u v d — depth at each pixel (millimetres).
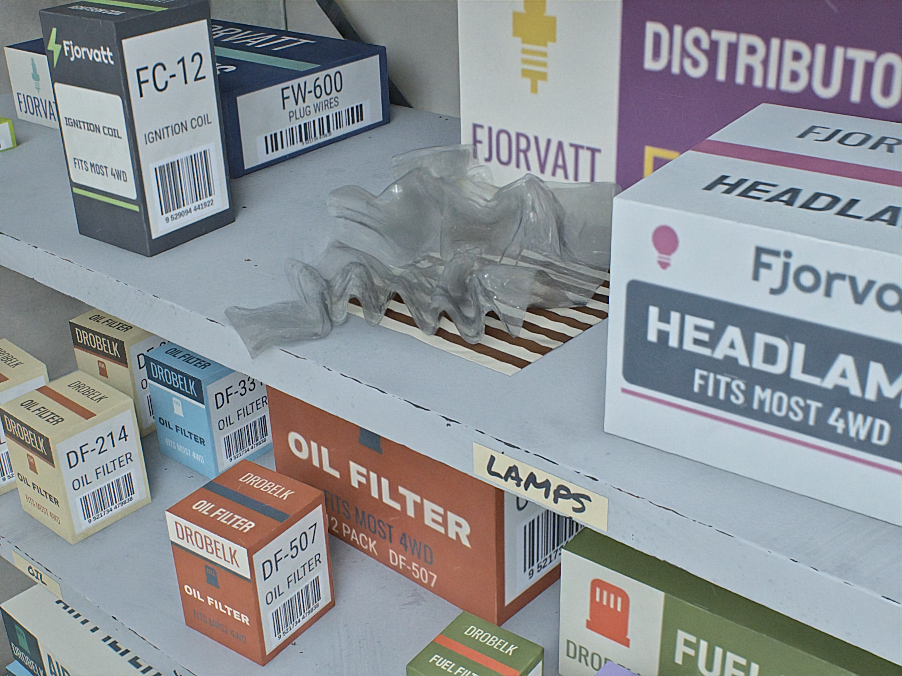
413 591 1035
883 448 502
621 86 762
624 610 859
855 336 489
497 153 852
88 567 1078
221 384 1167
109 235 841
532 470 582
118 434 1113
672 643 841
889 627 475
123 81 762
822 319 495
